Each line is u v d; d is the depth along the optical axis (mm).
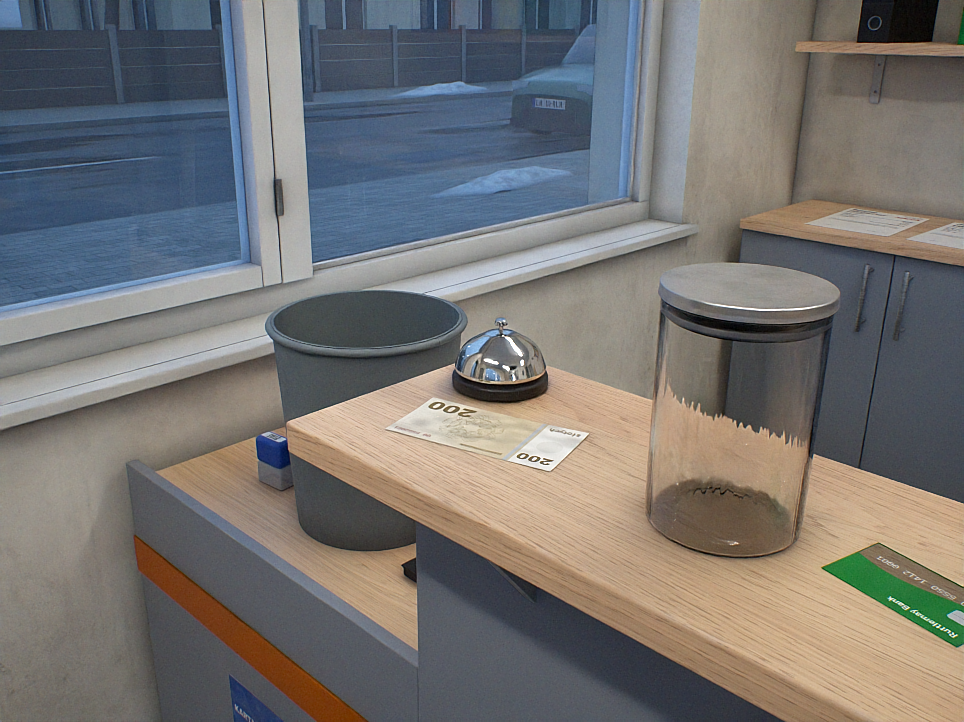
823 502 617
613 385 2263
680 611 502
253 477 1343
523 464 665
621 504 612
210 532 1173
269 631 1122
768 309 493
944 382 2140
